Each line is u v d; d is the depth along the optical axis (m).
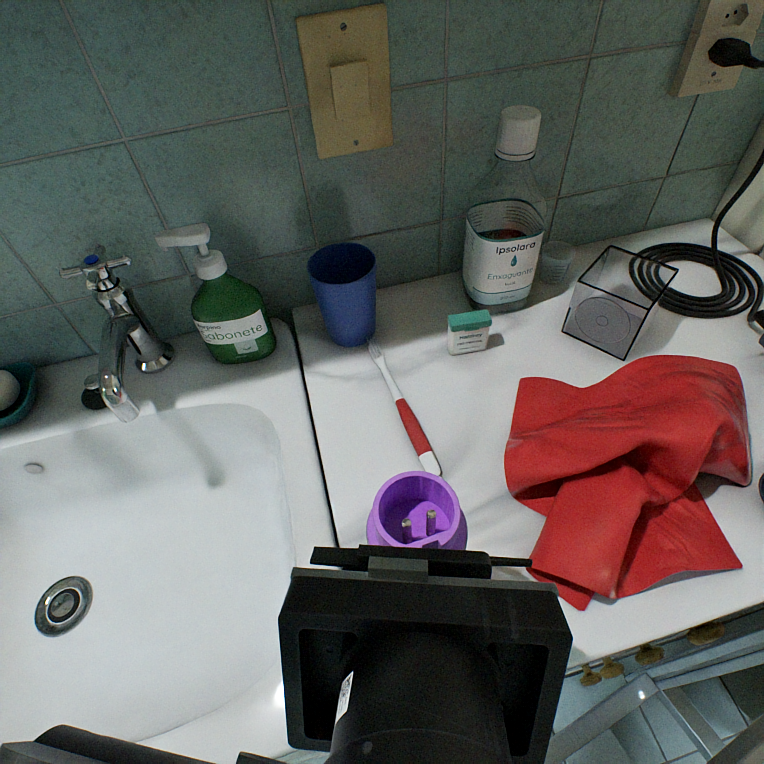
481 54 0.428
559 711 0.974
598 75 0.468
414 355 0.528
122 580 0.530
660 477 0.385
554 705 0.161
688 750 0.909
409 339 0.545
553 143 0.514
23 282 0.486
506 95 0.462
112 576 0.534
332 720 0.183
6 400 0.501
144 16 0.349
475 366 0.511
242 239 0.512
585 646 0.333
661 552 0.353
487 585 0.169
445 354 0.525
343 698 0.145
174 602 0.509
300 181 0.479
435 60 0.423
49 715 0.444
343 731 0.133
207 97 0.401
